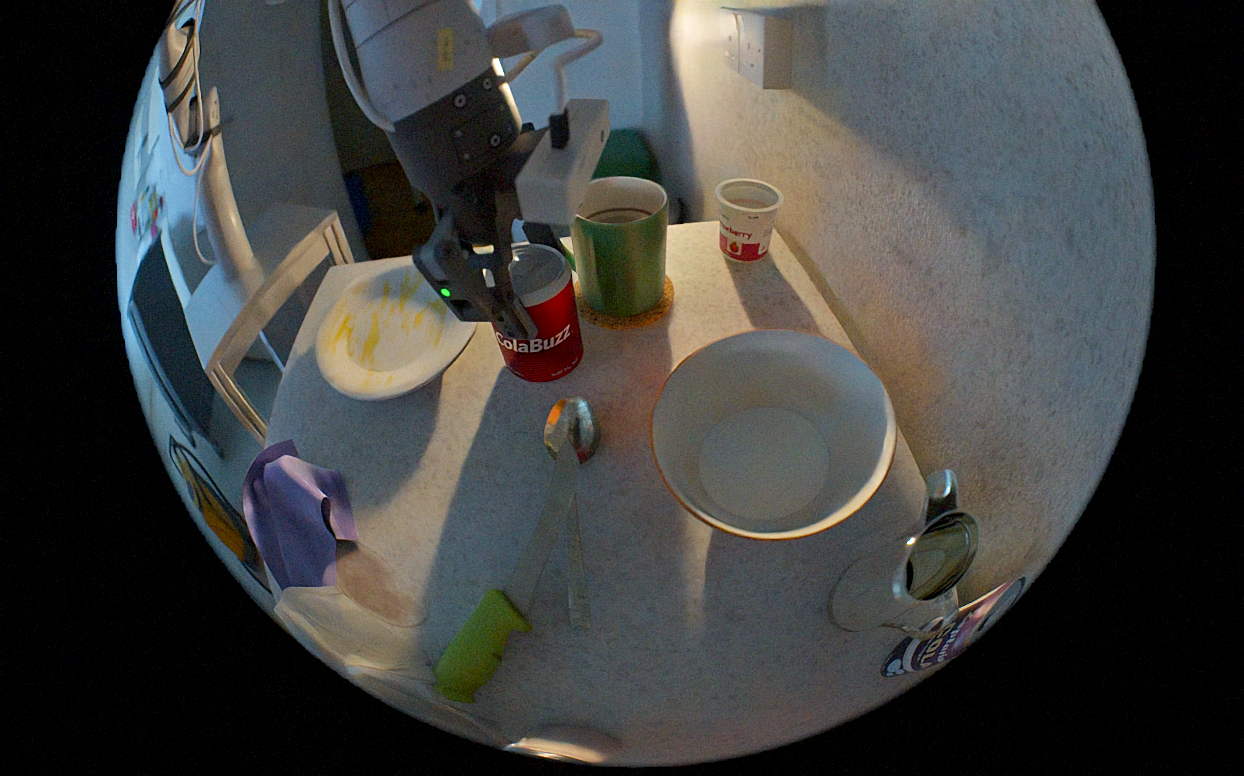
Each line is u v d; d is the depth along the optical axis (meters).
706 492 0.223
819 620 0.135
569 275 0.296
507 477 0.249
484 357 0.343
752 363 0.273
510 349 0.299
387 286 0.405
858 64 0.300
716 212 0.792
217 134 0.296
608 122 0.255
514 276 0.288
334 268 0.451
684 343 0.355
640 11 1.259
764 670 0.105
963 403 0.201
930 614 0.086
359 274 0.440
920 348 0.264
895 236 0.295
